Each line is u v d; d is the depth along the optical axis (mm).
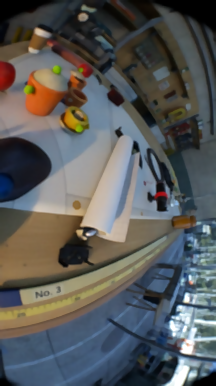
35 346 356
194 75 780
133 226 307
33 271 113
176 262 4809
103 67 924
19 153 91
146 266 339
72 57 218
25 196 127
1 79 60
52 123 170
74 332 667
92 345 710
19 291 87
